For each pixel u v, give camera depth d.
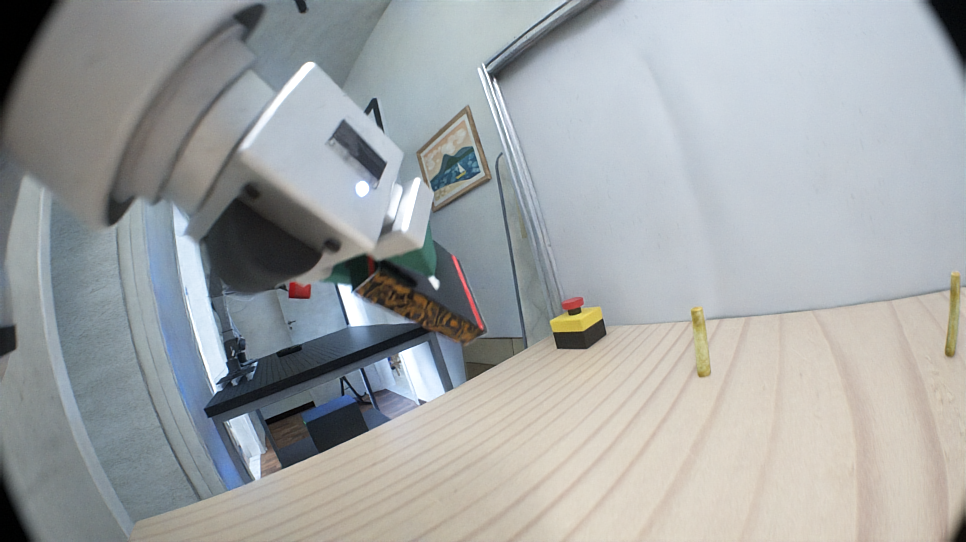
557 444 0.291
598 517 0.182
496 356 1.669
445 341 2.125
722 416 0.231
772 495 0.126
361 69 2.090
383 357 1.131
